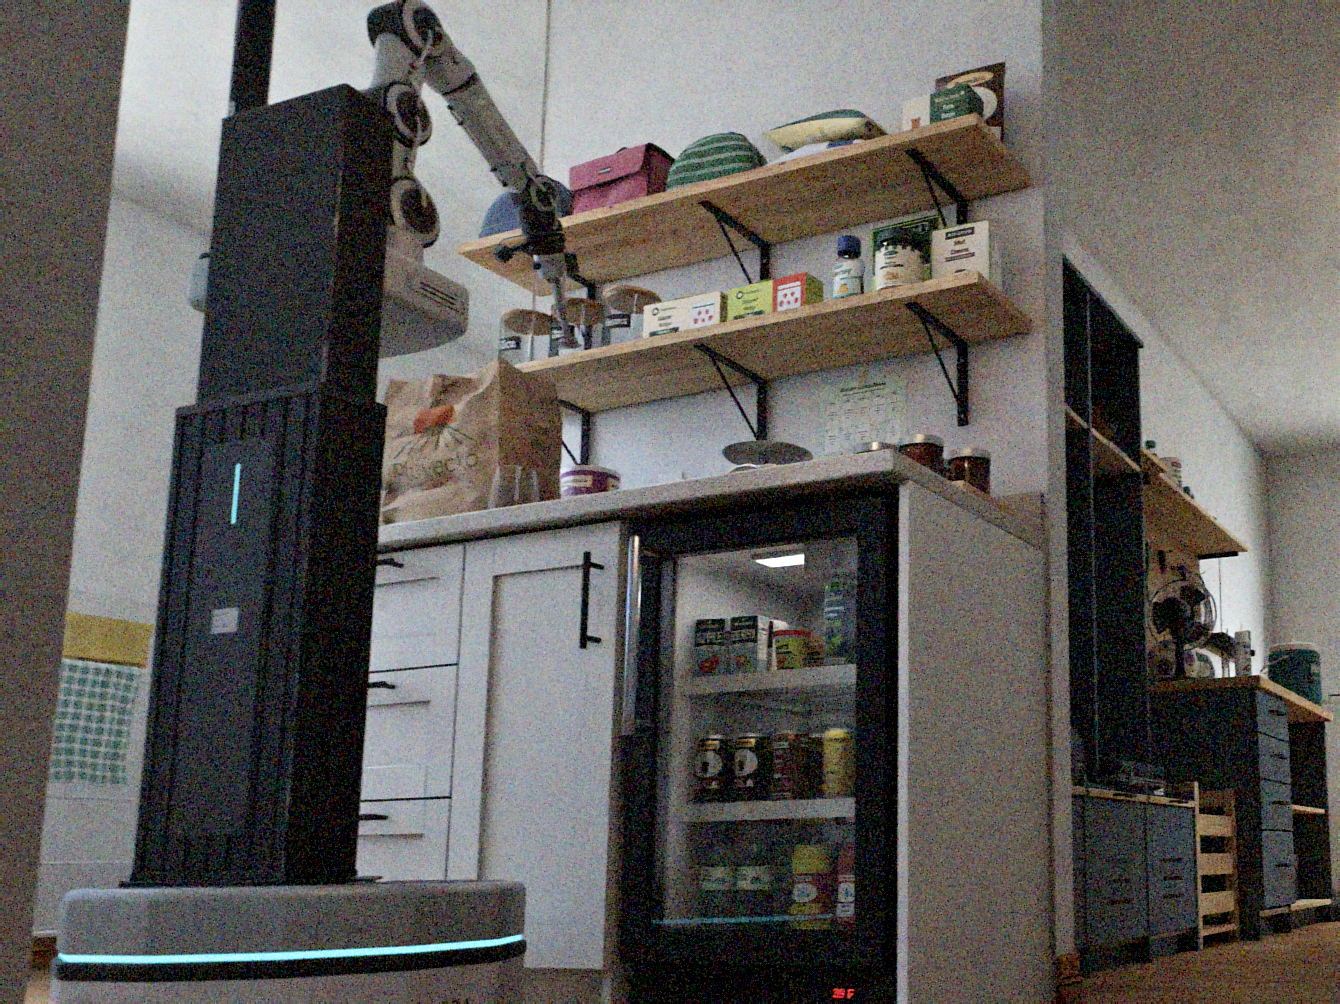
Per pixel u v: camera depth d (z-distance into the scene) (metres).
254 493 1.746
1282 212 4.673
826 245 2.919
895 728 2.068
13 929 0.883
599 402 3.040
